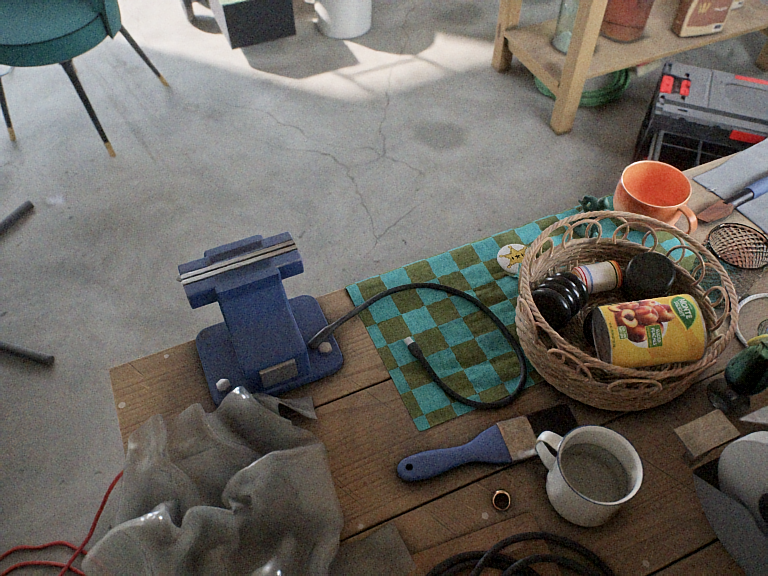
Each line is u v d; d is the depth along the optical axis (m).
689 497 0.708
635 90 2.673
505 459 0.723
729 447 0.607
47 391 1.815
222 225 2.212
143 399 0.789
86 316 1.976
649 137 2.107
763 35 2.924
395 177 2.355
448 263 0.917
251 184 2.339
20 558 1.534
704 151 2.066
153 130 2.538
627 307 0.703
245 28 2.712
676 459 0.735
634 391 0.724
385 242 2.156
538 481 0.721
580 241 0.865
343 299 0.883
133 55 2.870
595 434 0.685
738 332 0.836
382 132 2.517
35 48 2.094
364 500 0.709
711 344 0.759
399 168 2.385
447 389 0.785
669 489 0.714
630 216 0.830
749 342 0.674
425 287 0.886
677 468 0.728
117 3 2.262
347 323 0.857
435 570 0.652
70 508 1.608
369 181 2.343
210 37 2.957
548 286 0.804
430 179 2.347
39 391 1.815
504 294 0.884
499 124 2.541
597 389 0.730
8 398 1.802
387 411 0.777
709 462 0.660
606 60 2.461
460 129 2.524
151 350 1.897
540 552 0.669
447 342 0.836
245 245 0.778
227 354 0.812
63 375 1.847
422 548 0.677
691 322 0.679
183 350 0.833
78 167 2.405
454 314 0.864
